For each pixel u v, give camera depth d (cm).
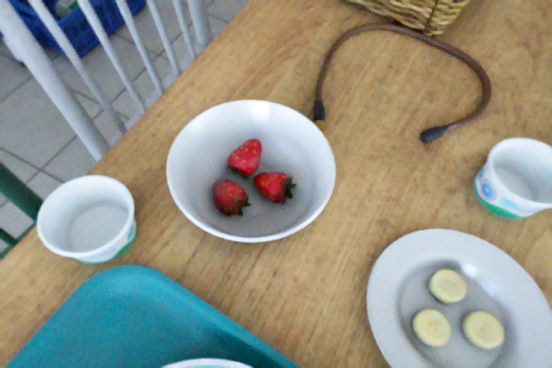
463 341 34.2
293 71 49.4
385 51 51.8
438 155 44.1
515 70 51.0
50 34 143.8
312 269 37.0
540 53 52.6
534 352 32.9
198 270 36.5
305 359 33.3
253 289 35.9
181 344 33.0
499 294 35.7
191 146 38.5
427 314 33.7
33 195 64.1
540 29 54.9
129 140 43.1
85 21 159.2
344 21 54.3
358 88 48.5
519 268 36.1
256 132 41.5
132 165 41.6
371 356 33.6
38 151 130.4
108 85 145.5
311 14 54.7
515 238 39.6
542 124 46.9
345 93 48.0
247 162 38.5
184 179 37.2
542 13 56.5
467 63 51.3
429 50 52.2
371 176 42.4
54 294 34.9
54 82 59.9
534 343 33.3
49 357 31.9
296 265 37.1
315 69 49.7
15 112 137.4
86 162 129.2
